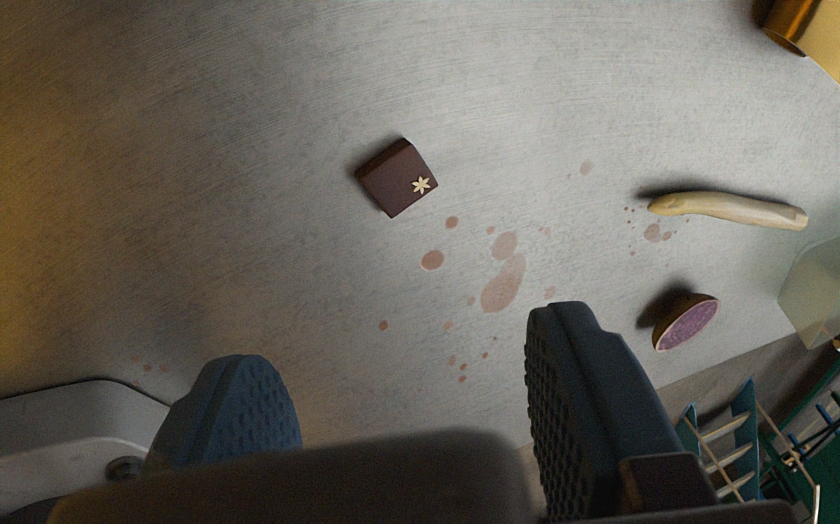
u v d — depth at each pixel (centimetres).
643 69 16.3
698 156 22.7
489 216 23.9
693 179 24.6
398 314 28.6
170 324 22.3
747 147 22.2
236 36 11.1
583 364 6.5
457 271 27.1
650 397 6.0
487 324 32.6
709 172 24.1
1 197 11.9
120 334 21.2
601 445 5.7
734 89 17.5
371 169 18.3
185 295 21.2
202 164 15.6
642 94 17.8
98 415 21.6
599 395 6.1
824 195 28.0
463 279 27.8
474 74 15.6
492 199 22.9
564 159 21.4
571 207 24.9
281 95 14.2
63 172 12.7
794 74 15.9
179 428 7.5
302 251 21.9
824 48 11.2
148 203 16.0
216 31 10.6
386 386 34.7
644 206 26.2
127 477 23.2
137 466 23.6
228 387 8.0
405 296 27.5
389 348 31.2
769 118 19.7
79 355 20.9
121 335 21.3
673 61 15.8
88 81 10.0
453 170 20.4
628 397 6.0
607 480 5.5
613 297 34.5
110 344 21.4
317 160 17.6
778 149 22.5
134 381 24.3
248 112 14.3
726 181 25.2
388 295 26.9
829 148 22.4
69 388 21.8
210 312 22.8
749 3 11.5
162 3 8.6
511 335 34.7
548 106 18.0
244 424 8.4
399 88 15.5
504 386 40.7
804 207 29.2
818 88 16.7
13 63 7.7
